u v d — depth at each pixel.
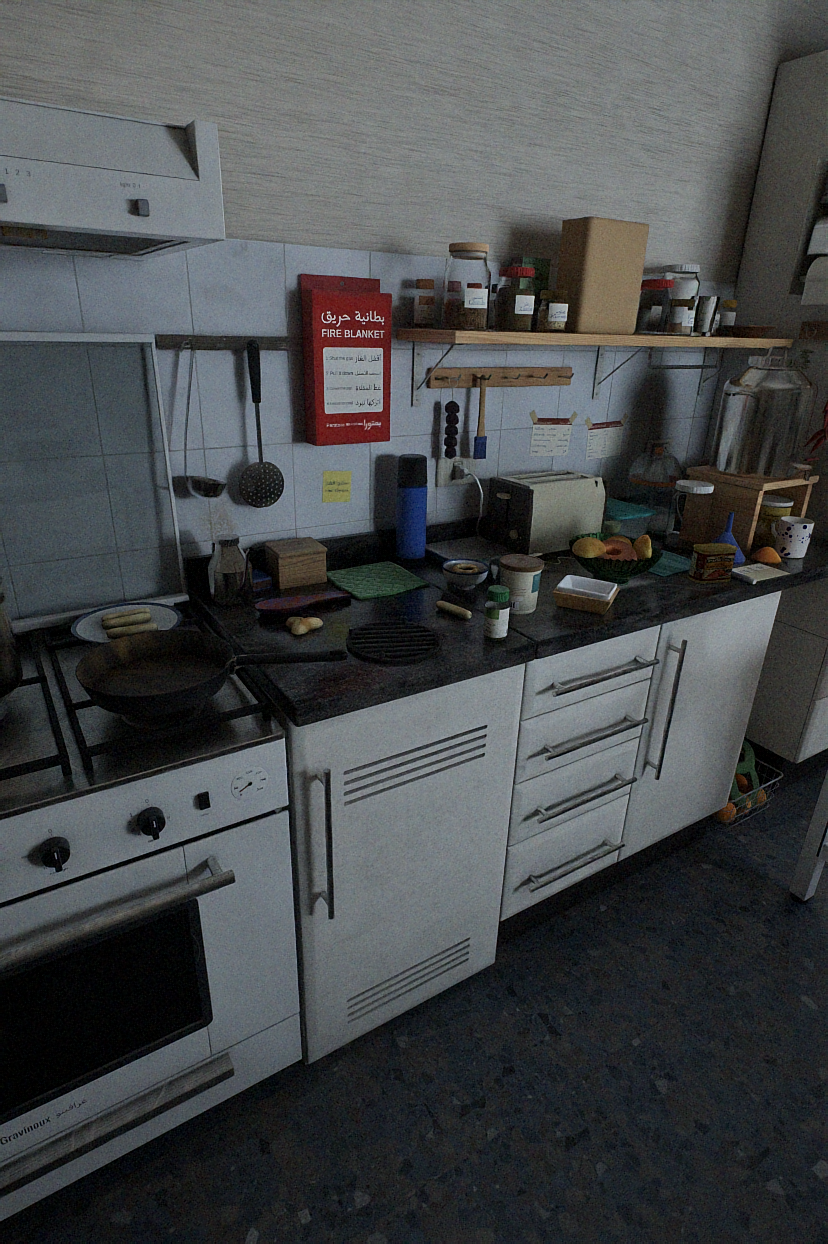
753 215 2.067
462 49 1.470
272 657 1.126
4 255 1.180
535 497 1.737
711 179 1.960
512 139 1.601
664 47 1.729
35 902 0.978
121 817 1.009
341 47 1.347
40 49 1.118
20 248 1.121
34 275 1.211
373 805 1.272
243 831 1.129
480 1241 1.195
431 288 1.547
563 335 1.570
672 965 1.727
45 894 0.983
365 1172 1.287
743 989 1.669
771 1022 1.591
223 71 1.259
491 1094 1.424
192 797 1.061
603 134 1.724
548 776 1.536
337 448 1.634
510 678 1.348
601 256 1.582
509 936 1.768
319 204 1.427
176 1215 1.218
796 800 2.354
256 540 1.607
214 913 1.158
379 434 1.606
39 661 1.232
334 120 1.386
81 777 0.981
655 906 1.903
